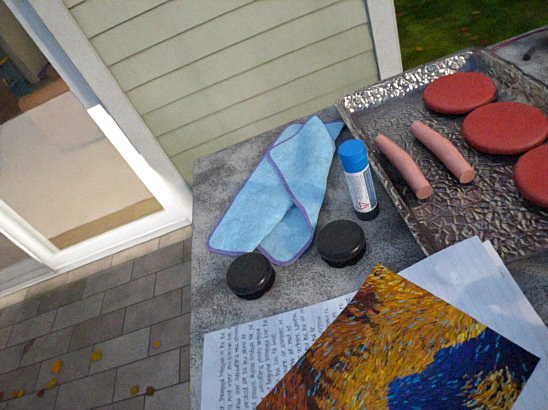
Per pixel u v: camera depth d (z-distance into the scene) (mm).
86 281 1923
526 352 254
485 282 274
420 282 306
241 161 558
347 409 274
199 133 1597
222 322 370
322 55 1454
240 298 383
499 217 341
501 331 267
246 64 1427
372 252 367
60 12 1178
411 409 259
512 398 241
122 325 1624
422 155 433
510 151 377
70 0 1172
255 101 1543
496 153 385
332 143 490
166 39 1319
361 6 1349
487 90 450
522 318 260
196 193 540
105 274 1909
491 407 242
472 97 450
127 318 1643
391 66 1518
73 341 1655
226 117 1569
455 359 271
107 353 1542
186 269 1733
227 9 1281
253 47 1390
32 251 1974
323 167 454
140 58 1346
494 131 396
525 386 243
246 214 458
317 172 449
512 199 349
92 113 1521
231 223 459
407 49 2487
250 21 1323
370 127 504
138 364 1452
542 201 321
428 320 292
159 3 1229
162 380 1366
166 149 1621
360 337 310
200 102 1503
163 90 1442
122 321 1641
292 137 548
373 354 296
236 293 366
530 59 496
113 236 2001
